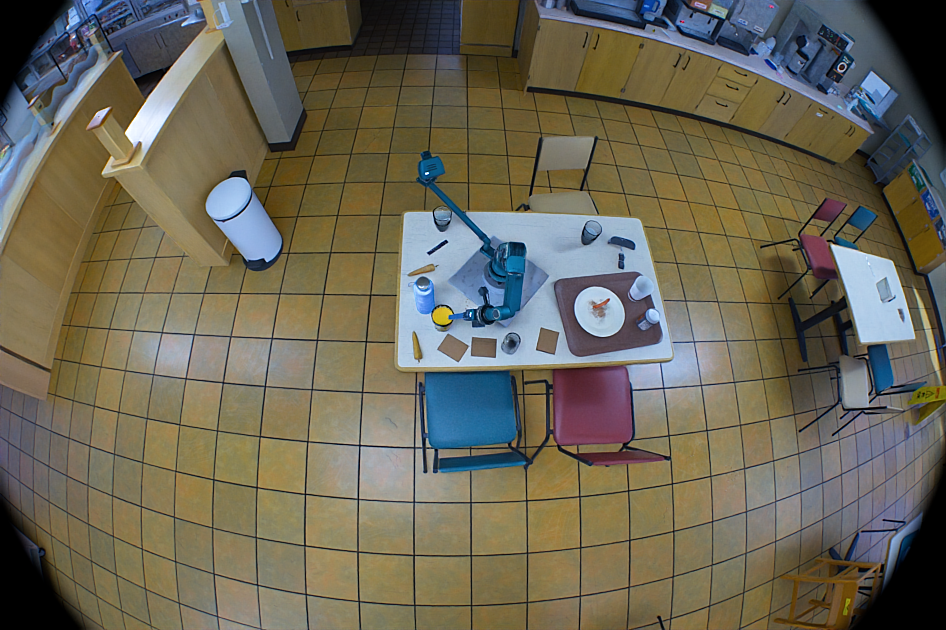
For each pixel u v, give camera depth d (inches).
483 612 66.86
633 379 89.43
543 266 66.35
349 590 67.11
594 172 115.01
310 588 66.34
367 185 107.99
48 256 76.65
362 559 70.34
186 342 86.36
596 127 124.21
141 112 60.49
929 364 95.51
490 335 60.96
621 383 70.93
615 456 54.93
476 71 133.44
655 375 90.06
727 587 67.57
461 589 68.94
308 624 62.57
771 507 75.90
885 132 126.15
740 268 104.94
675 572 70.32
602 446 82.81
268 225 89.29
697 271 103.03
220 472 74.73
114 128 48.31
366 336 90.43
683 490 78.68
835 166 137.45
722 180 119.94
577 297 63.26
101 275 92.07
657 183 115.60
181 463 74.21
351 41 131.57
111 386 79.13
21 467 61.83
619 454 56.70
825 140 121.85
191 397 80.97
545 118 123.95
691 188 116.35
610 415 68.50
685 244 106.56
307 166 110.38
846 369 74.07
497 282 61.61
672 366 91.17
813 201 123.22
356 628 63.38
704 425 85.21
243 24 68.76
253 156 104.41
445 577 69.91
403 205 105.64
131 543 63.05
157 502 69.20
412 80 129.35
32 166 63.99
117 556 60.34
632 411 70.27
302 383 84.90
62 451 68.62
